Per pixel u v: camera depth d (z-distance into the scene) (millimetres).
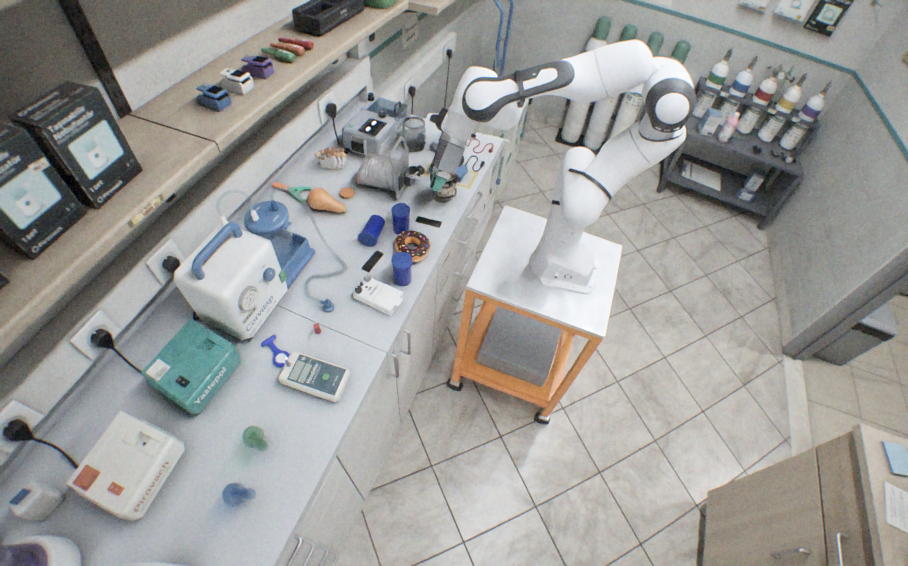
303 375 932
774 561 1121
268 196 1309
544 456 1768
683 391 2005
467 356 1789
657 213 2792
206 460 823
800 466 1174
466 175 1447
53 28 611
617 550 1550
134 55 764
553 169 2961
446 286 1643
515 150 2554
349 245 1216
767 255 2659
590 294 1336
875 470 921
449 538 1539
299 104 1290
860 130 2053
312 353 1002
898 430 1942
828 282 1990
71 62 657
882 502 873
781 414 1960
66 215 580
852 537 906
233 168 1084
